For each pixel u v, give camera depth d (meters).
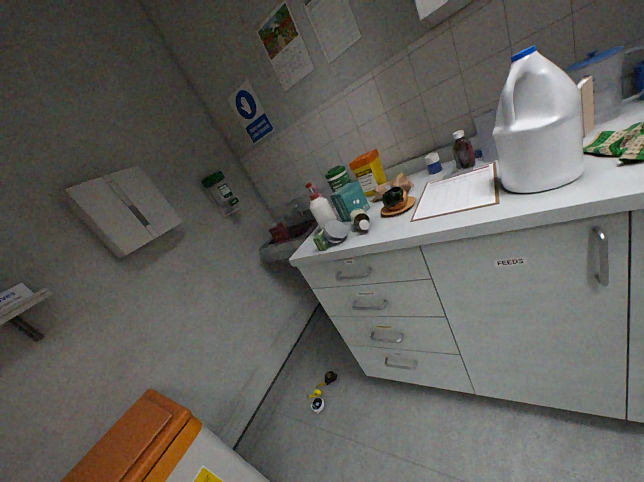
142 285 1.092
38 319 0.838
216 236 1.416
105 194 0.948
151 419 0.799
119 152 1.110
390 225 0.795
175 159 1.306
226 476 0.843
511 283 0.649
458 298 0.750
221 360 1.314
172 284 1.190
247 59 1.227
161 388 1.081
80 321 0.918
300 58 1.118
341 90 1.121
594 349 0.651
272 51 1.153
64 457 0.829
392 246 0.722
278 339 1.641
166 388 1.096
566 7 0.722
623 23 0.695
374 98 1.077
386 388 1.274
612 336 0.611
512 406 0.969
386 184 1.078
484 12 0.798
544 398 0.828
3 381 0.760
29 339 0.815
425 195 0.853
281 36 1.101
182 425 0.761
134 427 0.806
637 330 0.578
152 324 1.097
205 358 1.251
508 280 0.647
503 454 0.869
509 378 0.846
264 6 1.064
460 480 0.866
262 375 1.496
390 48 0.960
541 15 0.751
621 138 0.523
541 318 0.668
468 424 0.988
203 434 0.811
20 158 0.869
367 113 1.123
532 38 0.785
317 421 1.302
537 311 0.661
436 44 0.891
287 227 1.647
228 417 1.290
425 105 1.010
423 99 1.002
